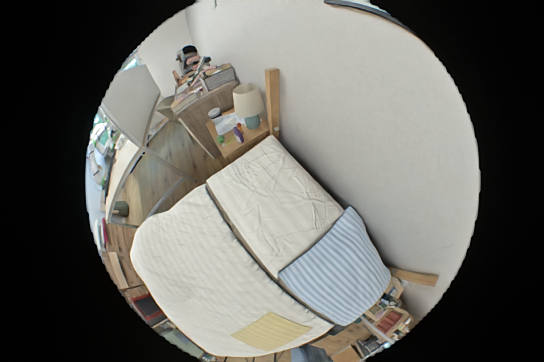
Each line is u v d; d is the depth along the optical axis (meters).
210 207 0.563
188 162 1.279
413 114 0.126
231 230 0.554
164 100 0.749
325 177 0.680
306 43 0.196
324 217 0.494
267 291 0.416
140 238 0.295
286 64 0.326
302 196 0.497
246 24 0.192
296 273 0.424
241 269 0.452
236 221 0.535
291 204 0.484
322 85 0.302
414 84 0.074
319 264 0.425
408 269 0.290
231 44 0.380
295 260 0.488
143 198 1.032
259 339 0.232
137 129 0.332
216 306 0.335
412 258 0.262
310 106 0.419
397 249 0.372
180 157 1.306
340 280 0.354
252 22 0.174
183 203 0.551
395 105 0.159
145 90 0.382
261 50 0.327
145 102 0.423
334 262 0.404
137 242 0.264
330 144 0.477
